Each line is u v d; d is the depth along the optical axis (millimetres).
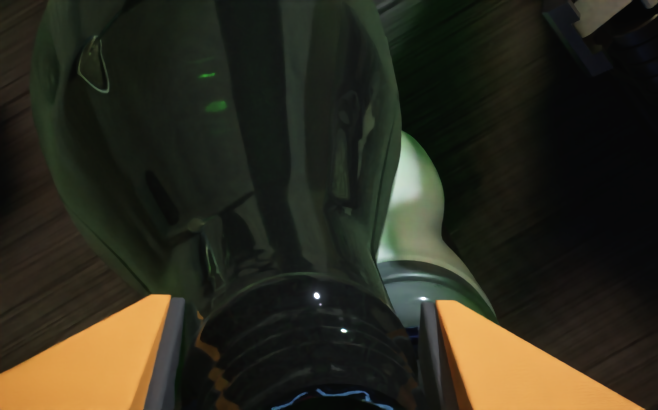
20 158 426
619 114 462
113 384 121
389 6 429
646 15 326
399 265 348
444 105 448
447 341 139
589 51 310
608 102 459
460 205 465
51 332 454
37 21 409
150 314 143
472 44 441
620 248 485
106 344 133
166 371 133
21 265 441
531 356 133
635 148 469
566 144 463
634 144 468
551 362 131
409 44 436
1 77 414
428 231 360
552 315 491
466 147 456
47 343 455
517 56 446
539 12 441
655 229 485
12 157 425
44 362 127
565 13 305
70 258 444
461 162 458
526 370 128
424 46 437
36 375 123
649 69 333
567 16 305
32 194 432
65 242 441
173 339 140
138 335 136
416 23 434
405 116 446
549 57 448
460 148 456
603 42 321
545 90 453
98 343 133
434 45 438
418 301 335
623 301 495
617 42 332
